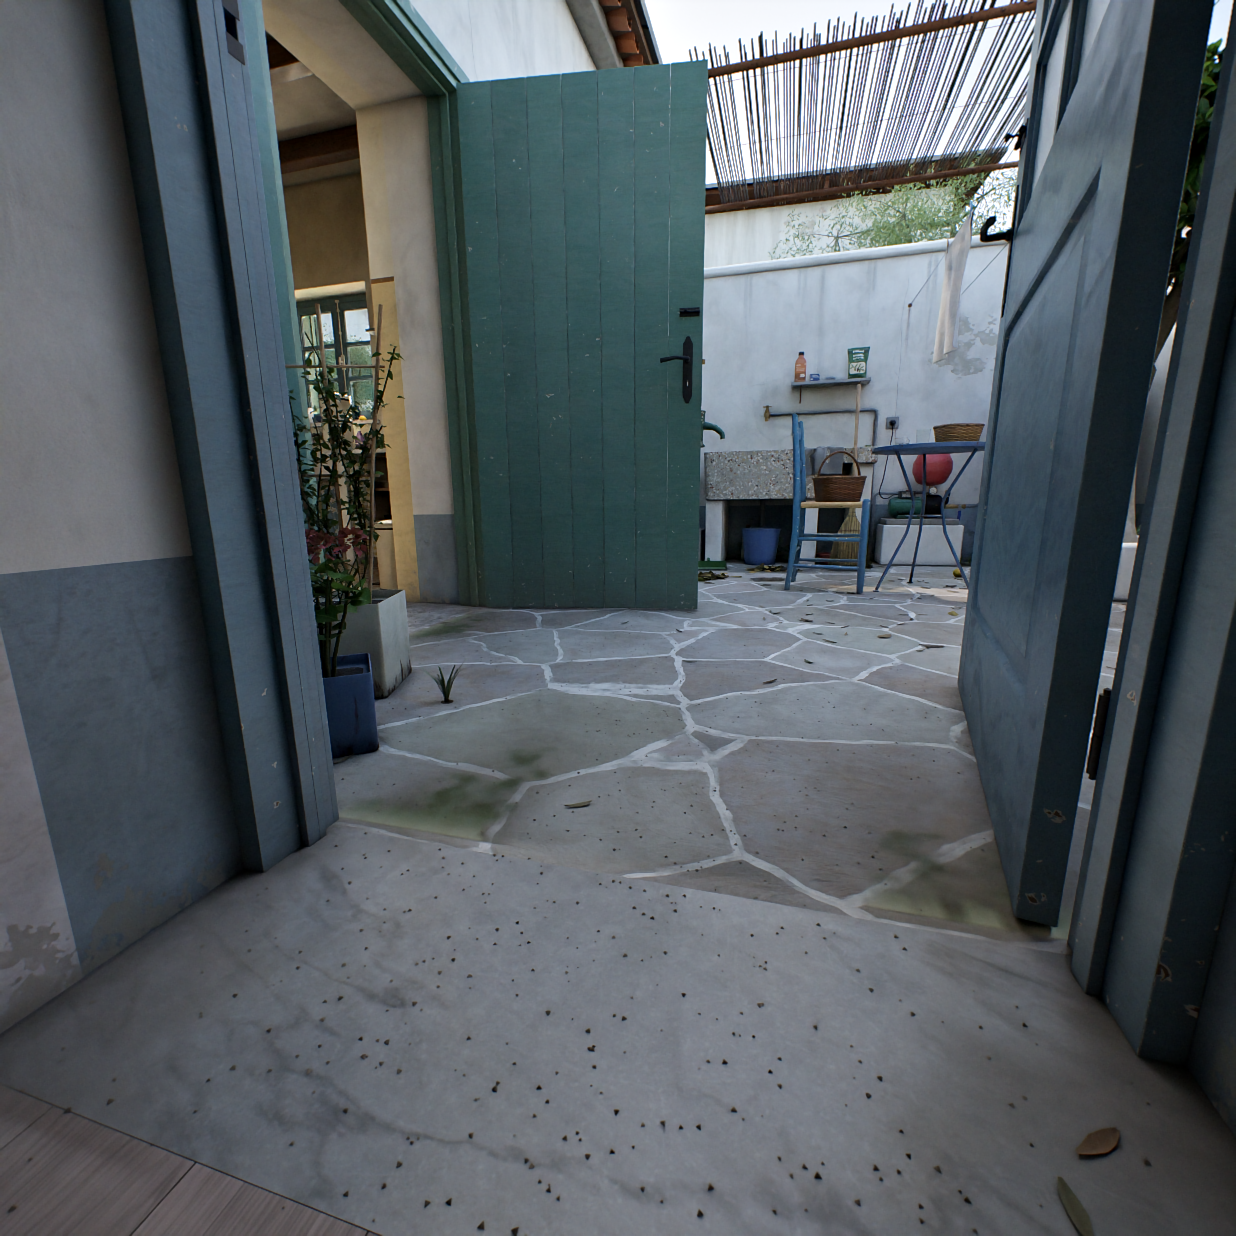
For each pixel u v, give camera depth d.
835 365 4.291
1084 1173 0.423
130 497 0.630
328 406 1.404
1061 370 0.704
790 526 4.607
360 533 1.130
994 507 1.155
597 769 1.065
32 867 0.562
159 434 0.655
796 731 1.228
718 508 4.248
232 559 0.711
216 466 0.685
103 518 0.606
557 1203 0.409
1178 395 0.480
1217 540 0.447
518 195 2.294
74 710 0.589
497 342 2.418
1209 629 0.451
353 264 4.658
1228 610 0.432
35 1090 0.491
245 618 0.732
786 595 2.931
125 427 0.622
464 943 0.650
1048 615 0.644
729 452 4.100
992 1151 0.438
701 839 0.843
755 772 1.047
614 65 3.714
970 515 4.244
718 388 4.549
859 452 3.870
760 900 0.714
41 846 0.568
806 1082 0.491
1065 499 0.619
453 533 2.724
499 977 0.603
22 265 0.533
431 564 2.791
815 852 0.809
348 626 1.413
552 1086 0.490
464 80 2.304
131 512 0.631
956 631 2.115
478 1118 0.466
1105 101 0.610
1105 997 0.563
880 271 4.094
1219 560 0.444
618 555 2.548
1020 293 1.061
